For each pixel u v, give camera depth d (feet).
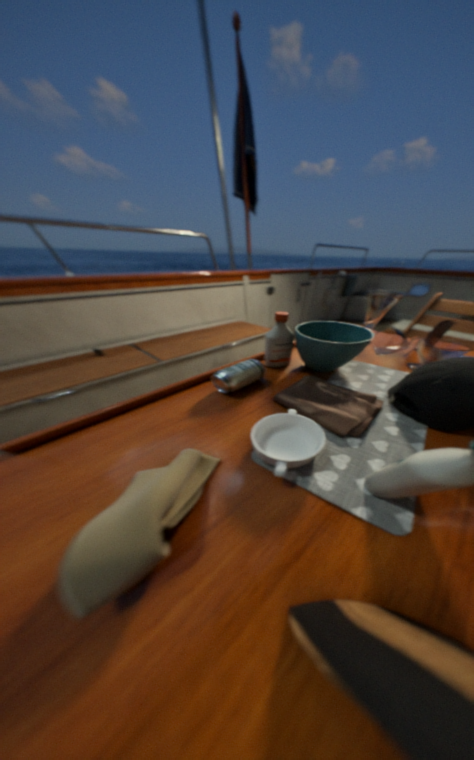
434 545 0.645
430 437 1.035
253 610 0.518
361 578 0.575
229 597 0.536
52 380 2.967
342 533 0.667
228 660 0.453
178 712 0.401
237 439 0.993
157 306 4.328
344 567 0.594
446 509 0.739
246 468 0.860
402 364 1.740
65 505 0.719
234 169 3.918
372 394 1.296
